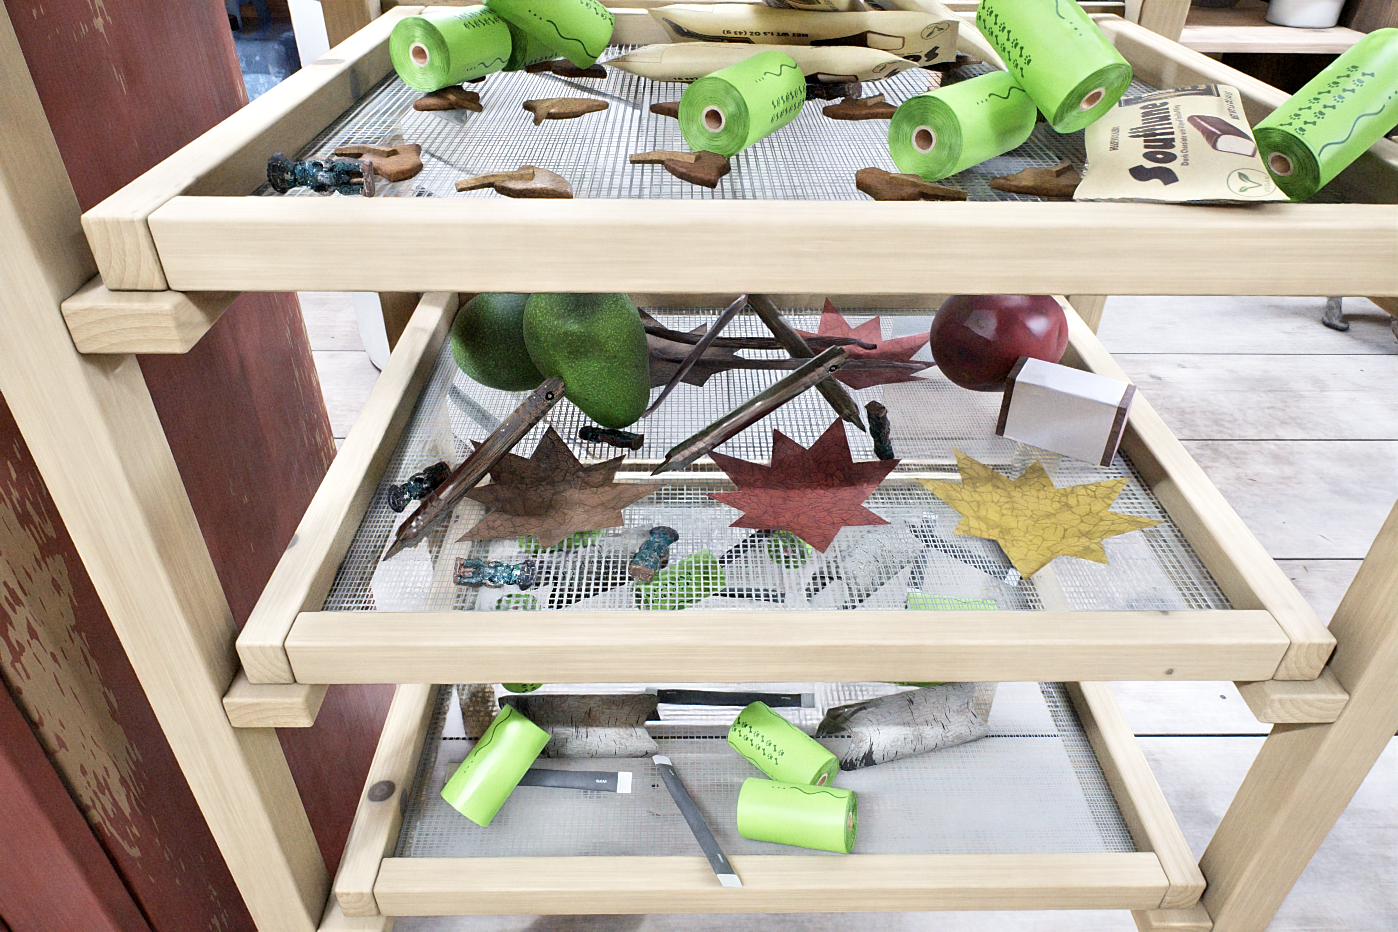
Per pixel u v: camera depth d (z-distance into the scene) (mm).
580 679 398
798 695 614
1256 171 301
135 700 502
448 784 526
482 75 480
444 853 861
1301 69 1916
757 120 381
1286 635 397
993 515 485
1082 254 292
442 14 445
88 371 304
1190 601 437
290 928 491
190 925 559
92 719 466
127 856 495
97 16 469
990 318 543
